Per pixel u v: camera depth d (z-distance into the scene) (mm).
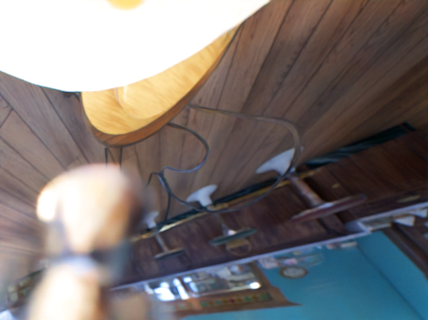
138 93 333
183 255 2056
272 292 3203
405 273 2392
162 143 933
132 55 169
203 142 435
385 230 2342
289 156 1286
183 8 147
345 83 812
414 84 905
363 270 2741
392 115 1114
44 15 135
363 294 2745
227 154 1146
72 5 133
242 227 1757
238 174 1438
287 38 592
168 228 2150
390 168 1242
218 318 3817
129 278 2471
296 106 882
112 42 158
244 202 1745
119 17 144
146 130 477
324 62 697
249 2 151
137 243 2396
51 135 754
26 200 1170
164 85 328
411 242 2209
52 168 940
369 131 1234
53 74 171
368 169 1294
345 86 828
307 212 1211
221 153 1122
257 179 1605
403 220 1387
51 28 142
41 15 134
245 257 1746
